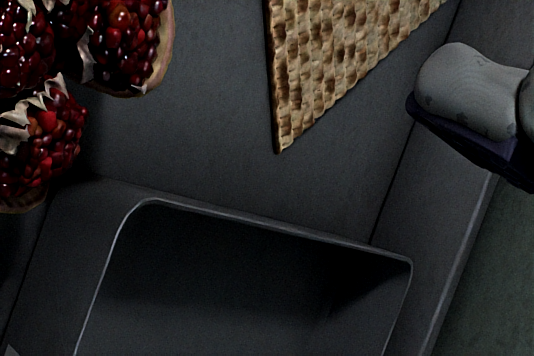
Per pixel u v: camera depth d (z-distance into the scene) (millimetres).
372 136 586
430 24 597
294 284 565
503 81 153
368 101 569
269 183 515
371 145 589
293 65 491
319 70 511
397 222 618
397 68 583
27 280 390
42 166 321
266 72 480
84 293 367
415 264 608
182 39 424
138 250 443
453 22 616
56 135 321
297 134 515
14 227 383
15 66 303
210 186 475
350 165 577
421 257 607
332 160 559
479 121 152
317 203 561
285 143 510
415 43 590
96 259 366
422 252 607
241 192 498
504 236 613
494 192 620
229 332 527
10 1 298
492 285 613
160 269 461
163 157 440
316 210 563
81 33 324
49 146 322
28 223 388
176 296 478
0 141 318
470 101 155
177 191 456
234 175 488
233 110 469
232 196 492
